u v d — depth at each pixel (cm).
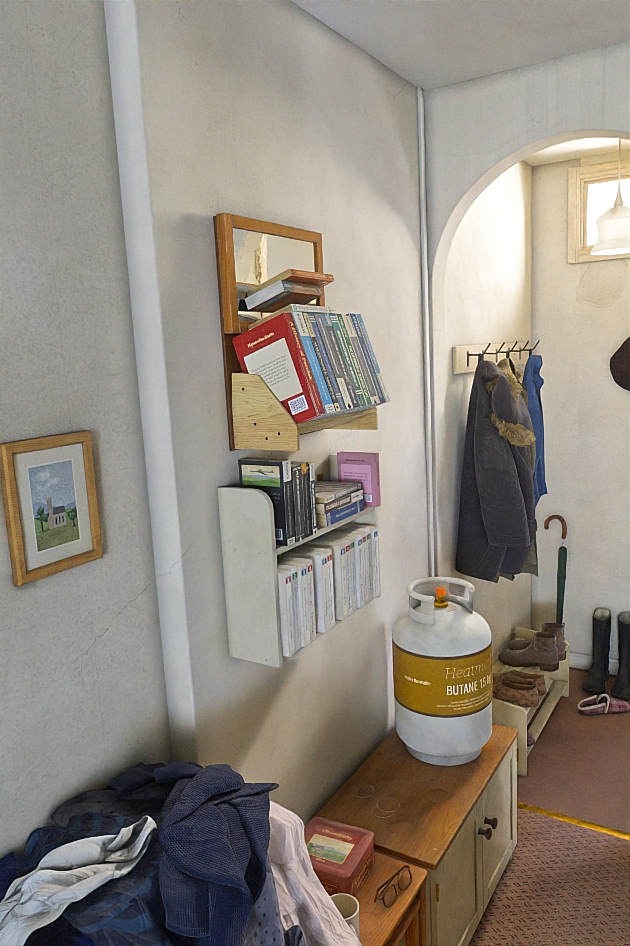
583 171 358.3
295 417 161.6
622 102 222.0
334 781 221.8
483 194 311.5
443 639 220.7
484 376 294.1
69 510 139.9
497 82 239.9
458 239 289.0
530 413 356.3
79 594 144.4
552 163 366.8
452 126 250.0
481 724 227.3
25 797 135.7
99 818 134.5
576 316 373.2
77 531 141.8
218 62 160.6
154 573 162.2
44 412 135.3
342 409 166.7
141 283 150.0
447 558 289.5
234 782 139.7
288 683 197.0
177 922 112.7
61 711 141.9
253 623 168.3
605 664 383.6
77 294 140.5
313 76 193.5
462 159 250.2
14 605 131.7
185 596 159.5
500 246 334.4
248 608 168.3
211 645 168.0
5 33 124.9
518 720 303.0
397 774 226.4
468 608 236.3
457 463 299.7
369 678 239.1
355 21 196.6
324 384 163.4
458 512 303.4
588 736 333.9
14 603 131.7
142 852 122.2
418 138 252.2
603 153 353.1
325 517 180.9
